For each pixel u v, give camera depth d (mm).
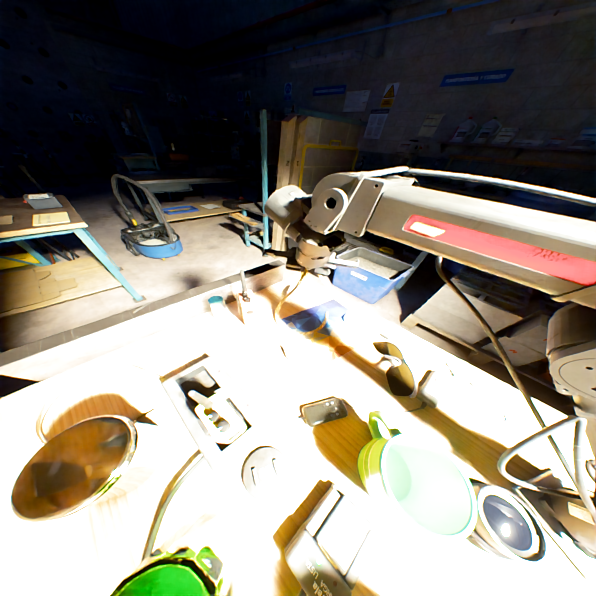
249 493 249
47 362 325
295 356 419
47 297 1269
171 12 4687
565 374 136
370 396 362
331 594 186
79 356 357
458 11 2159
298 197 235
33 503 173
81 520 227
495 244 136
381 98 2969
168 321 439
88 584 196
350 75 3066
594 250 109
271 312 521
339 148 1819
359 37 2777
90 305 1496
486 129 2351
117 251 2171
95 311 1451
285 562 214
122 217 3000
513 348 1134
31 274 1447
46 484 182
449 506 208
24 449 273
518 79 2140
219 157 5573
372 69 2864
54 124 4368
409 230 168
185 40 4857
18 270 1589
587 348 123
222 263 2111
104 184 4615
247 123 4885
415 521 193
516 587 210
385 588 205
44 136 4388
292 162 1518
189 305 441
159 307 399
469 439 317
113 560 208
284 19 3242
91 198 3672
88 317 1402
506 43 2075
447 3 2177
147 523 229
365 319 503
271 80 3922
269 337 455
